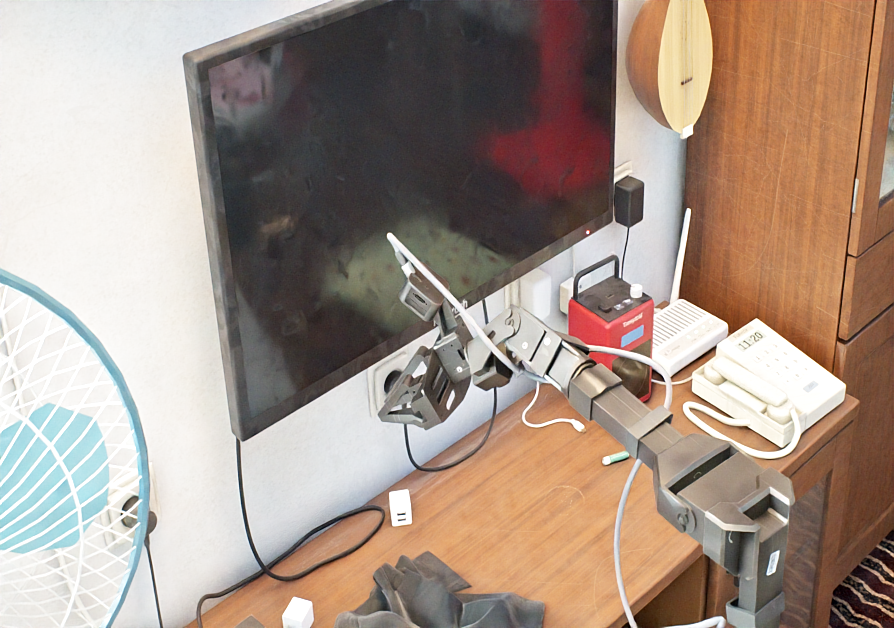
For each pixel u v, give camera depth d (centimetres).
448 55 159.1
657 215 223.0
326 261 154.6
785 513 113.1
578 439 195.8
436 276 139.6
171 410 157.9
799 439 193.3
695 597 186.3
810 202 202.5
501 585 170.4
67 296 142.4
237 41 136.5
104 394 150.0
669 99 194.8
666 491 115.4
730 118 209.9
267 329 151.0
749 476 116.3
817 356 211.3
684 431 196.2
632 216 208.6
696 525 114.1
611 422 124.7
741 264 218.0
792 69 197.3
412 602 166.1
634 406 125.5
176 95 144.8
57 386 145.0
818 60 193.0
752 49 202.0
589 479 187.8
